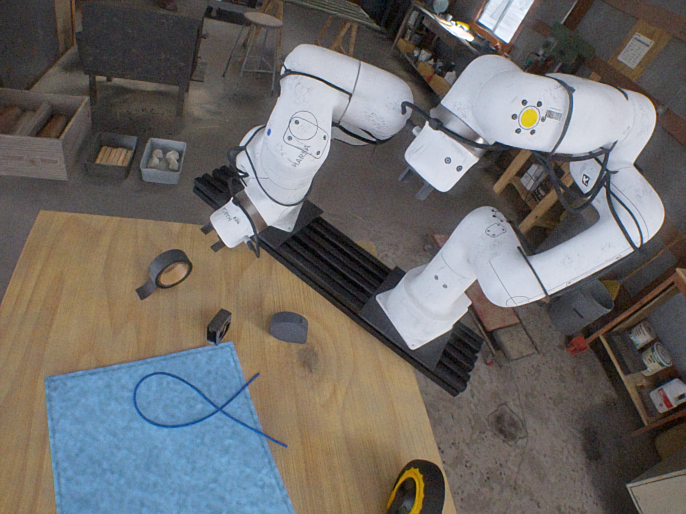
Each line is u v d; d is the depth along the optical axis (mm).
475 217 543
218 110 2605
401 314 668
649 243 2427
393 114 427
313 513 466
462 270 575
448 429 1579
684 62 2130
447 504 536
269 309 670
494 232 510
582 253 416
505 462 1553
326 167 2599
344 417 584
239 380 558
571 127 323
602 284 2289
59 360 464
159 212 1790
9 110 1602
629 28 2513
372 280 757
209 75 2930
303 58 387
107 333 523
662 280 2176
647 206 381
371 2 6187
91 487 377
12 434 374
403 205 2636
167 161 2049
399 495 474
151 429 458
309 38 4552
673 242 2142
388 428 597
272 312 668
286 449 517
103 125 2055
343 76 398
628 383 2058
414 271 699
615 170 424
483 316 2022
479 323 2116
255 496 453
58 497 352
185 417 489
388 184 2750
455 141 374
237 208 593
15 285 499
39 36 1927
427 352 677
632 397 1997
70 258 574
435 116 386
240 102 2792
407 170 434
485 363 1925
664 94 2287
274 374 590
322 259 759
